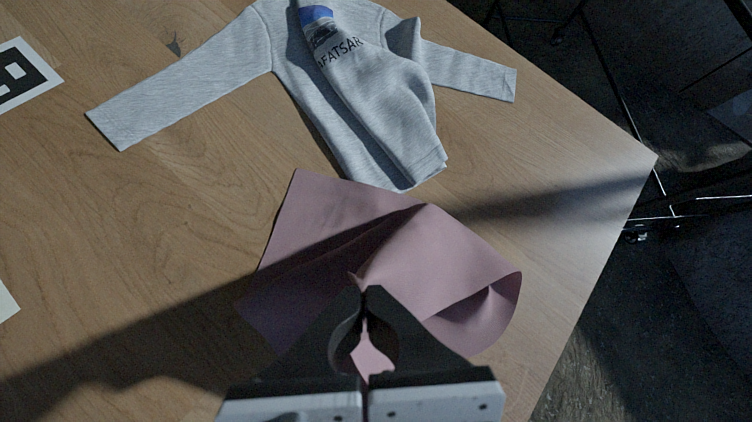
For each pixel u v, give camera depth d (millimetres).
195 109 317
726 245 1096
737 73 1438
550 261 318
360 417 84
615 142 393
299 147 321
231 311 257
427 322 276
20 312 234
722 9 1326
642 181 376
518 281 289
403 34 394
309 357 108
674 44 1516
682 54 1523
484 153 355
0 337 227
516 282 291
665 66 1603
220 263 269
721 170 1392
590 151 381
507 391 267
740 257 1071
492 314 288
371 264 171
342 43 337
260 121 326
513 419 260
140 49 335
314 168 315
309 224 292
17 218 257
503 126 374
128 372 231
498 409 87
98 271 252
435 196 325
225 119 320
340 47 340
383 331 131
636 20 1548
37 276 245
